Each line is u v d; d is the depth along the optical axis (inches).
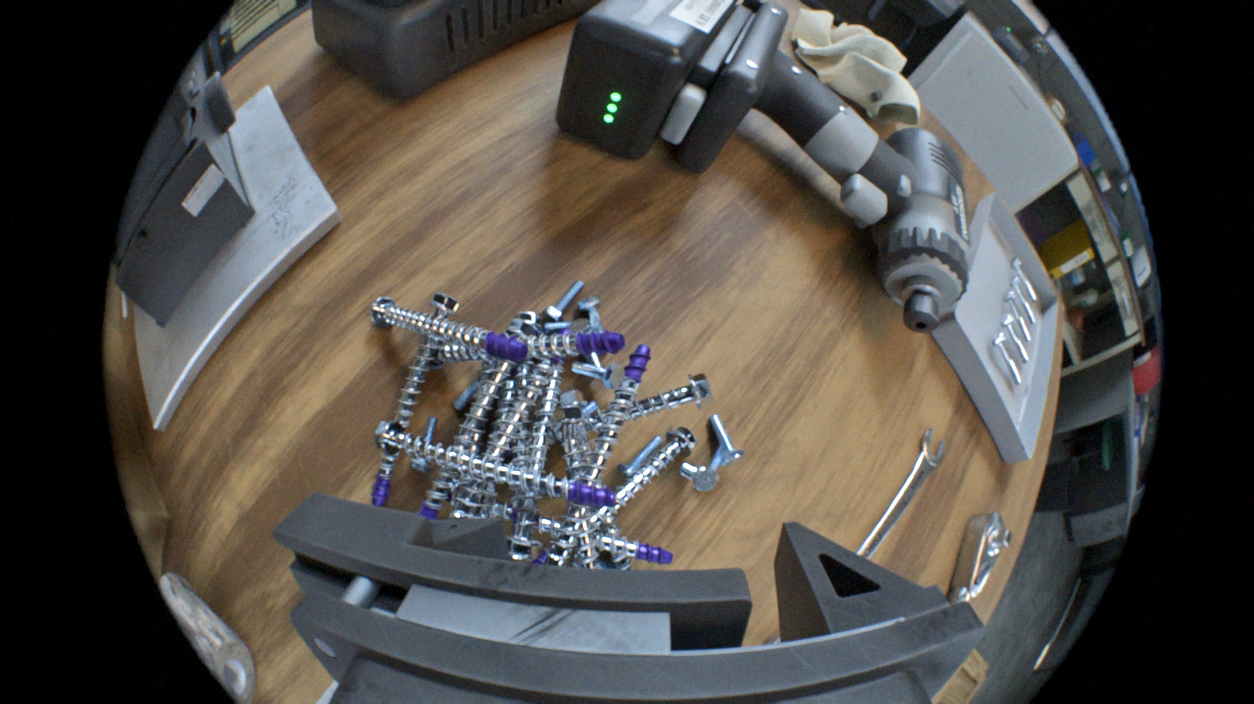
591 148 8.22
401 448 5.23
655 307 7.55
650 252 7.82
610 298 7.41
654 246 7.88
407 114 7.59
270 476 5.23
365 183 6.98
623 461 6.73
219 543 4.45
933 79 35.97
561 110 7.38
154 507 3.40
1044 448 9.59
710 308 7.78
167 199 3.21
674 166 8.53
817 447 7.52
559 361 6.01
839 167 7.90
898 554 7.31
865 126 7.66
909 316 7.38
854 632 2.01
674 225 8.10
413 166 7.29
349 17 5.57
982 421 8.87
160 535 3.46
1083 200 29.95
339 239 6.59
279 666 4.04
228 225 5.26
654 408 5.86
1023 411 9.41
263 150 6.12
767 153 9.30
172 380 4.51
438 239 7.03
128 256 2.55
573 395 6.28
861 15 51.67
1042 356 9.96
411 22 5.63
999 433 8.48
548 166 7.89
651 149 8.53
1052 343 9.72
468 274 6.98
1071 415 45.45
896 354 8.58
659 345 7.38
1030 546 48.87
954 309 8.23
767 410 7.49
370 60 6.47
